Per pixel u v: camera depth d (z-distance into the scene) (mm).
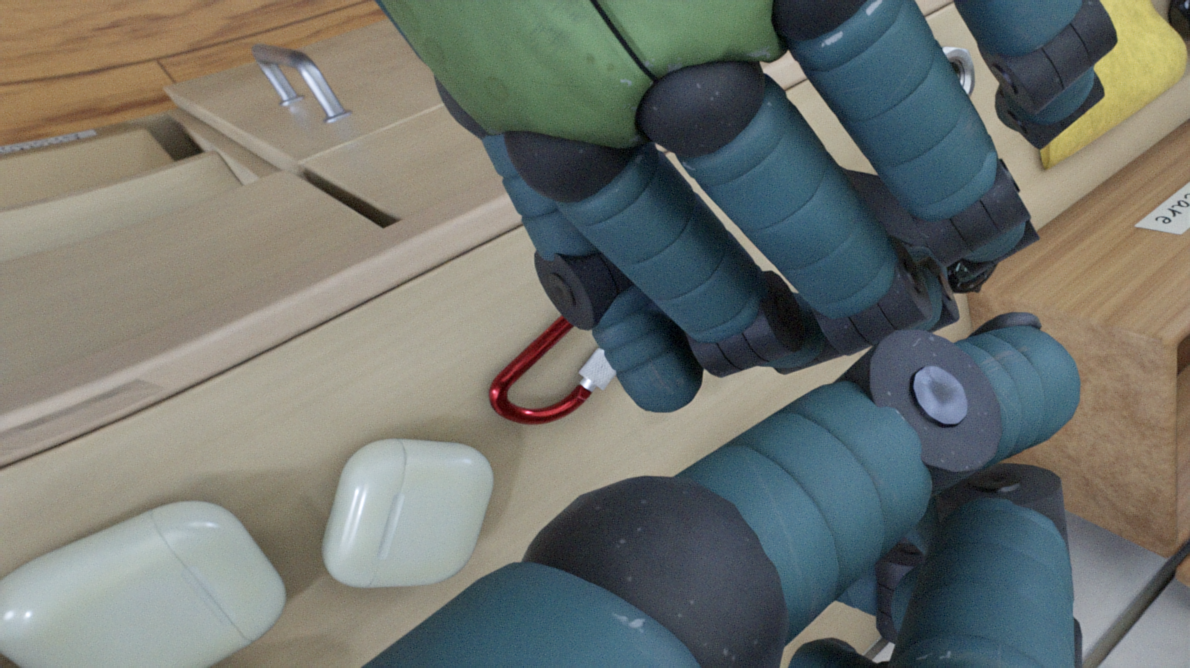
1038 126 134
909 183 118
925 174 116
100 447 230
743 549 63
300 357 252
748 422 377
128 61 821
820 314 137
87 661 226
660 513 62
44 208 557
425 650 52
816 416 77
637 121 107
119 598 225
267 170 495
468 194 286
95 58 810
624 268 126
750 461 71
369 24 923
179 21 832
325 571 277
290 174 392
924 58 105
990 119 420
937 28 377
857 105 107
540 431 310
